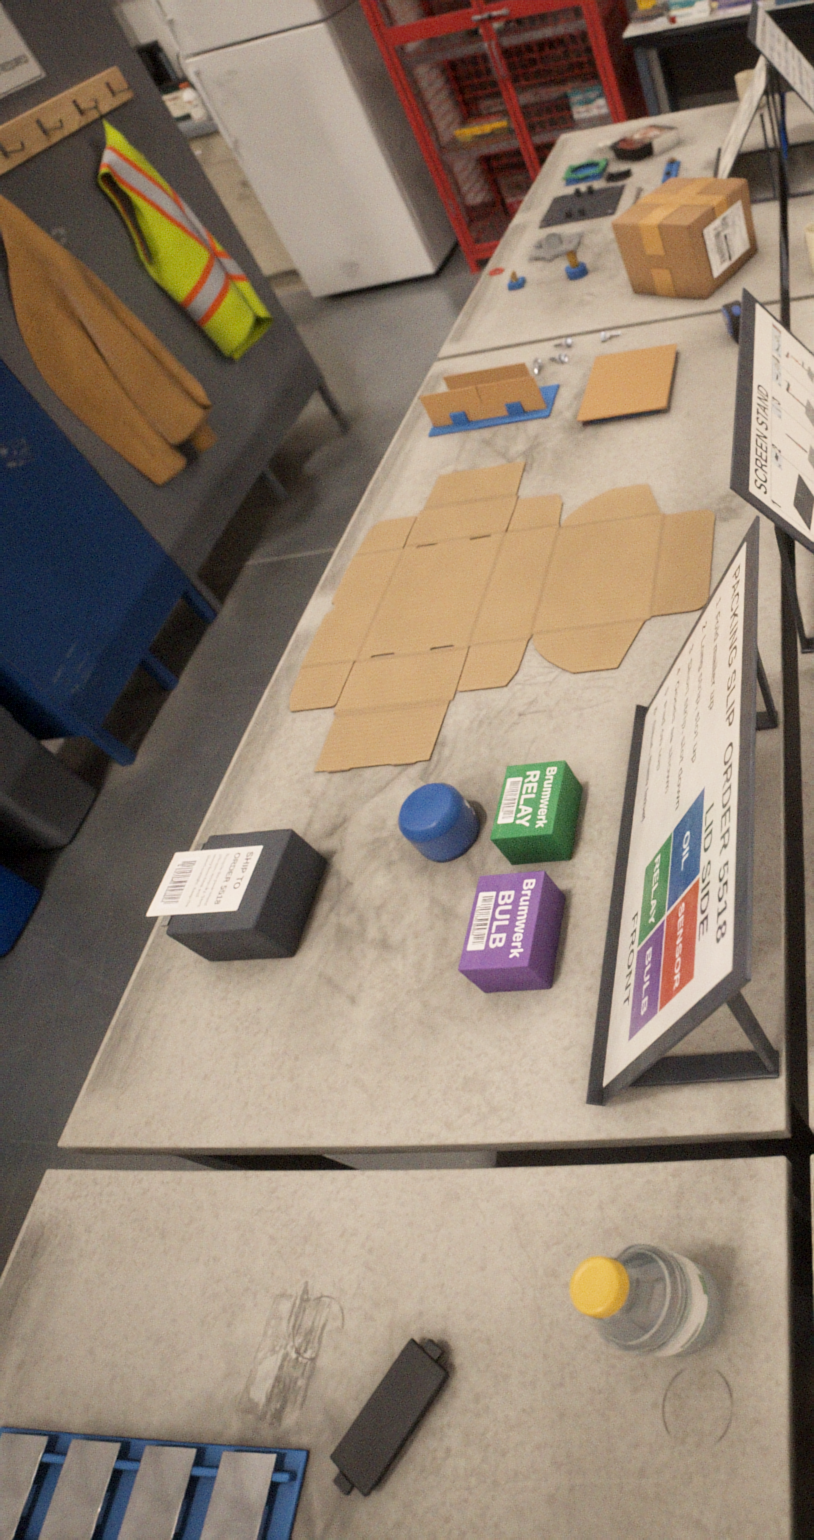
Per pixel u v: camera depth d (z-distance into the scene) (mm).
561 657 1135
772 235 1957
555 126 3969
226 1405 627
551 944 848
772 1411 590
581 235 2126
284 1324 663
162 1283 693
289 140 3802
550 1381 618
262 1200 732
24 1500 581
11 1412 635
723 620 824
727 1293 645
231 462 2858
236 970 893
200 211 2791
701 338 1670
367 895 935
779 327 1187
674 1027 623
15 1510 577
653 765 919
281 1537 564
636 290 1843
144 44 3905
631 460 1422
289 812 1029
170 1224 725
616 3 3957
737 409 960
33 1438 609
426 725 1089
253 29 3459
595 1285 480
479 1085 780
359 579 1315
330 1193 730
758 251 1908
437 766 1044
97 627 2263
